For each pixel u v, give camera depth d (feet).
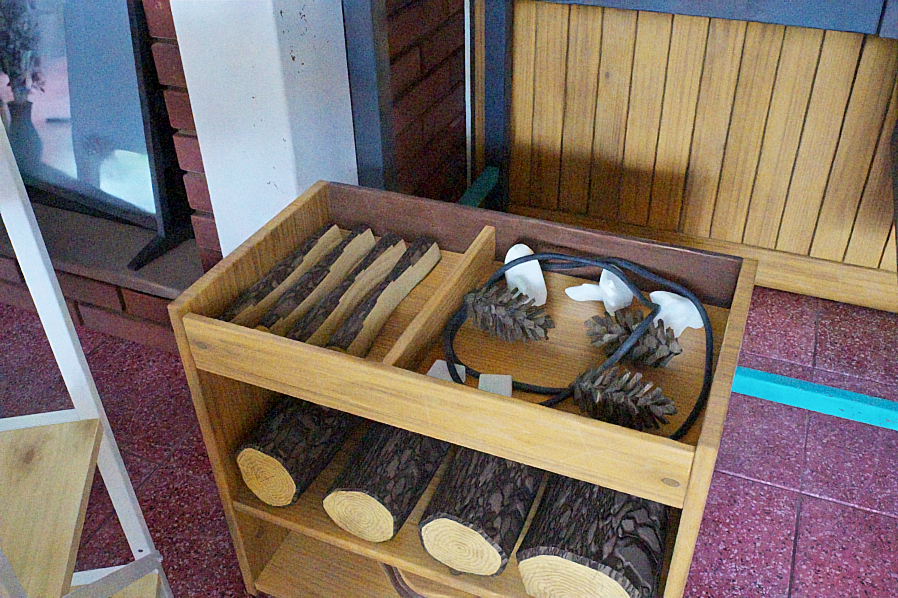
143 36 4.159
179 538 3.676
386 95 3.490
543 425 2.186
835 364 4.572
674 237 5.264
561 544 2.524
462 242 3.122
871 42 4.226
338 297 2.771
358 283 2.879
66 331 2.432
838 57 4.332
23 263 2.280
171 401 4.444
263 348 2.483
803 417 4.228
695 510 2.134
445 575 2.777
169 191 5.358
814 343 4.742
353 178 4.133
